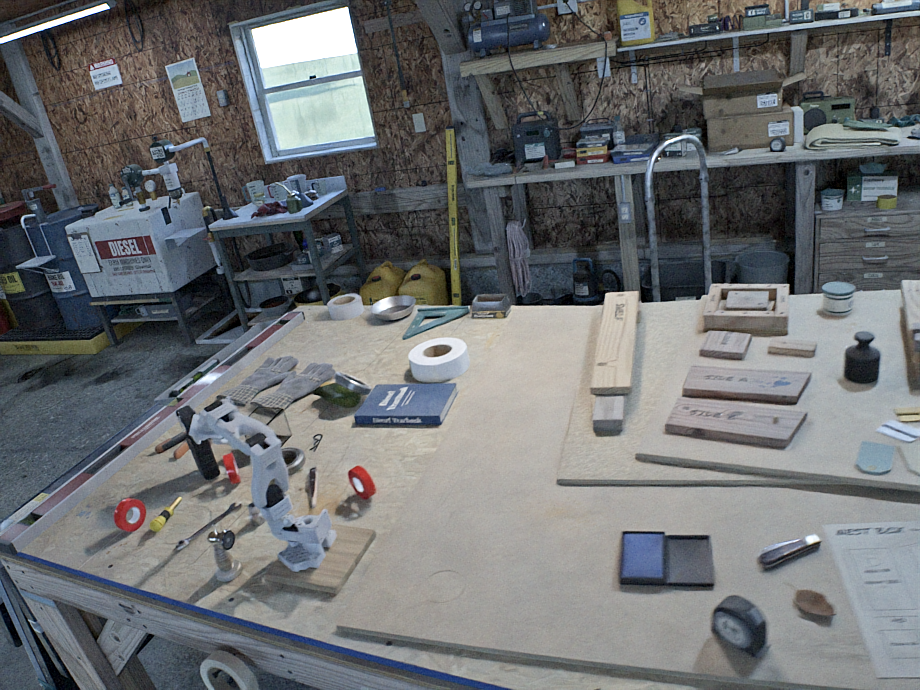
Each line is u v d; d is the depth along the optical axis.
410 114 4.507
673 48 3.804
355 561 1.231
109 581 1.312
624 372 1.543
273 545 1.328
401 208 4.804
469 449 1.491
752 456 1.251
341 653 1.082
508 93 4.244
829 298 1.664
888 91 3.557
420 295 4.558
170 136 5.184
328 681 1.119
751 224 4.121
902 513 1.081
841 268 3.480
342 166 4.837
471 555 1.195
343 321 2.319
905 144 3.146
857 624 0.915
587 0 3.830
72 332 5.413
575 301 4.238
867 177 3.426
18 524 1.486
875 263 3.411
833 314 1.672
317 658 1.097
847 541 1.052
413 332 2.114
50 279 5.281
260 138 4.939
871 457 1.172
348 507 1.399
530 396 1.645
